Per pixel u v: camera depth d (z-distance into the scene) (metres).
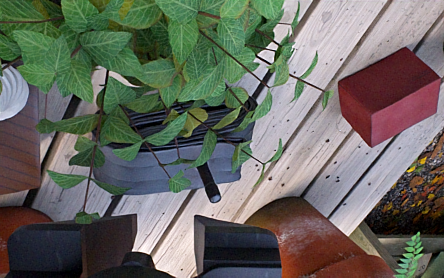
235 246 0.214
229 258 0.205
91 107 0.405
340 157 0.604
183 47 0.182
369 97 0.492
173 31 0.179
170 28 0.178
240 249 0.212
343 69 0.507
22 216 0.426
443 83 0.596
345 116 0.540
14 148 0.345
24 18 0.178
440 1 0.501
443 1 0.503
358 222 0.732
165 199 0.516
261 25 0.246
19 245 0.215
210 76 0.178
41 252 0.215
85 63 0.179
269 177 0.568
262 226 0.581
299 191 0.613
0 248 0.390
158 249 0.568
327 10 0.445
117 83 0.202
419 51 0.538
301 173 0.590
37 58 0.163
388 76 0.503
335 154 0.599
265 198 0.592
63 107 0.394
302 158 0.572
